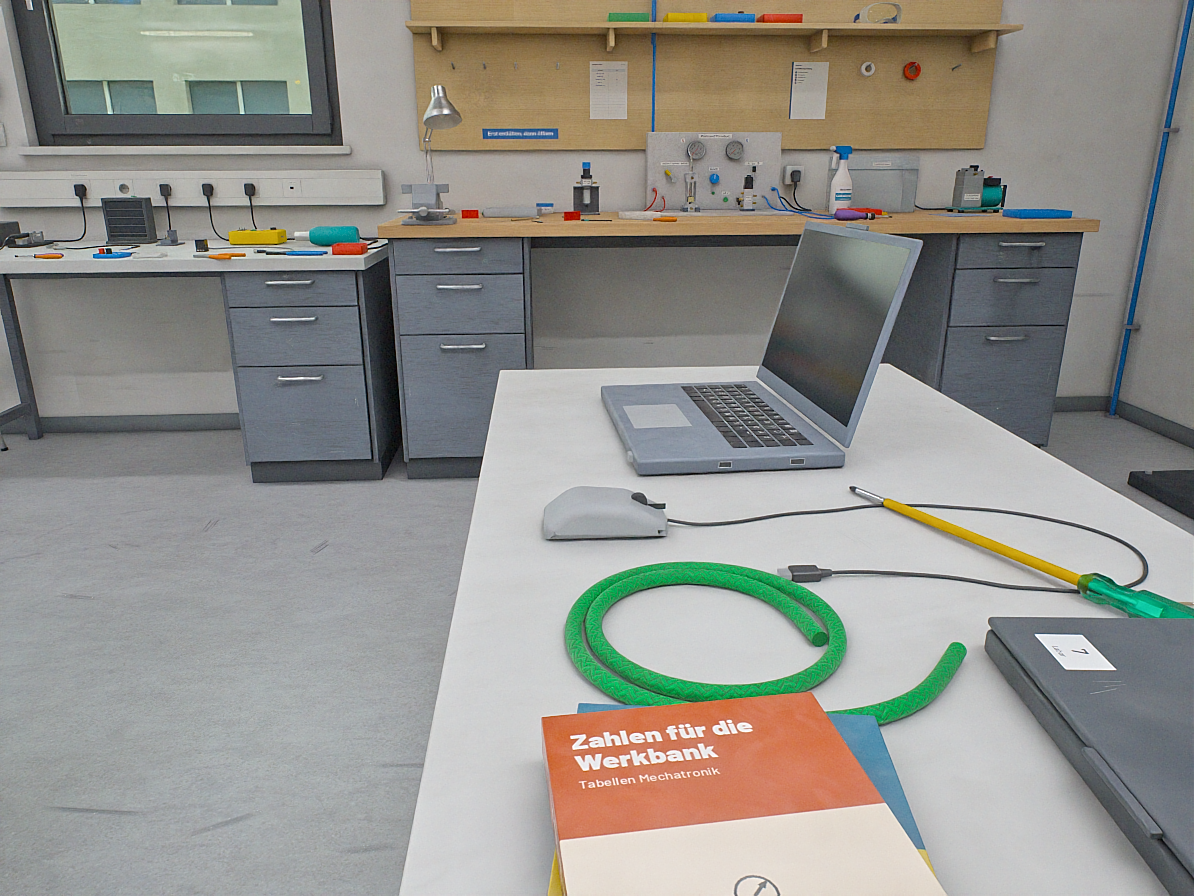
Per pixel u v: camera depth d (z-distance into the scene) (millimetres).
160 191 3290
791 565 687
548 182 3453
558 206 3484
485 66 3268
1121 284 3733
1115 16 3391
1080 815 434
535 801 445
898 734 496
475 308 2849
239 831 1449
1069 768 468
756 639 596
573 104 3351
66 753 1644
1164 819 392
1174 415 3489
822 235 1102
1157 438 3509
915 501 840
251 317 2812
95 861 1388
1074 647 531
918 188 3551
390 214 3454
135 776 1581
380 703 1794
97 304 3492
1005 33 3292
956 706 522
